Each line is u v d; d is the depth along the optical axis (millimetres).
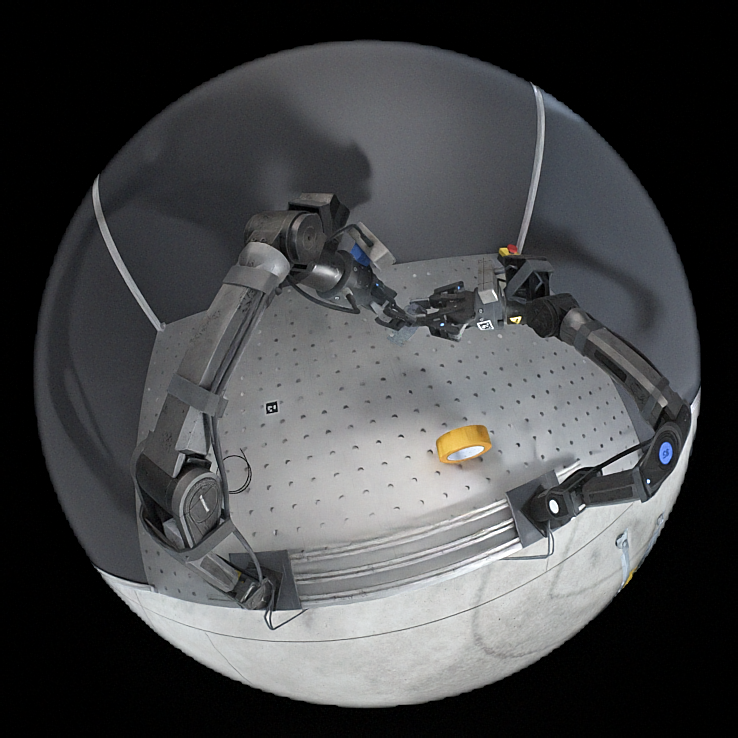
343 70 389
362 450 644
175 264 750
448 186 765
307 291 941
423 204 812
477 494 569
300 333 841
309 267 328
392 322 432
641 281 466
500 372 732
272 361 792
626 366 238
